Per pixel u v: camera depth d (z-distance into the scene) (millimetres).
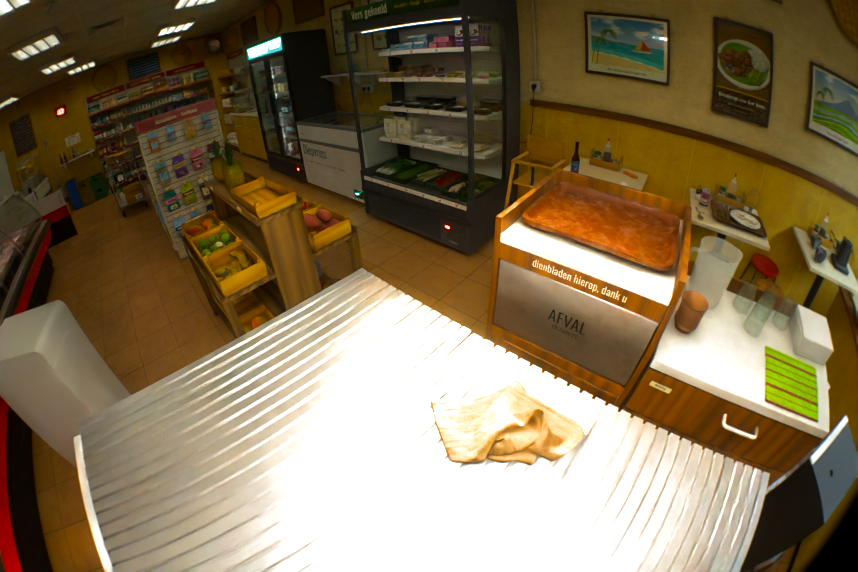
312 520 453
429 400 678
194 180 2937
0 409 804
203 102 2761
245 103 5859
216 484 504
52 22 1798
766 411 336
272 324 940
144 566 293
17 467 741
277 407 687
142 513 404
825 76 557
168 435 597
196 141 2841
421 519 443
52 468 975
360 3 3370
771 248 1295
